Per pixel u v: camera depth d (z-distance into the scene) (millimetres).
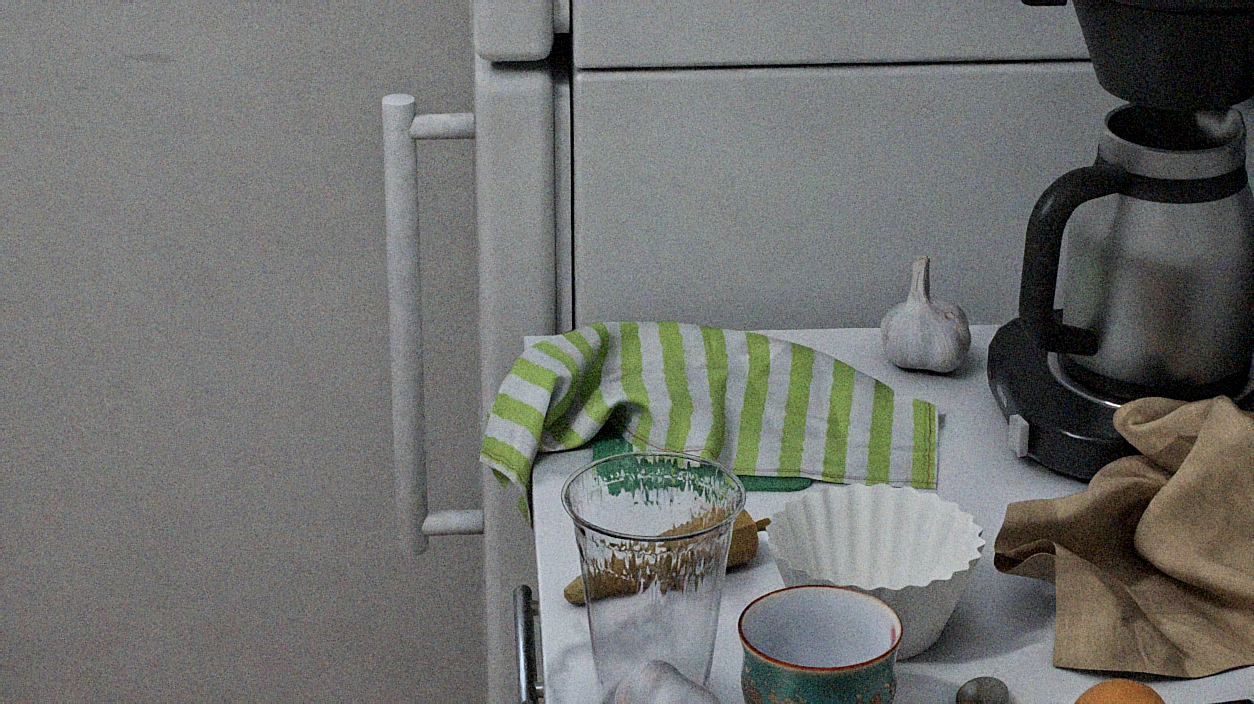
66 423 2983
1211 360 1916
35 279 2917
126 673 3105
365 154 2882
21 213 2888
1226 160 1880
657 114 2075
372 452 3015
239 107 2856
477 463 3026
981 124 2092
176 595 3070
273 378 2975
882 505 1792
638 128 2079
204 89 2846
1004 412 1970
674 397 1938
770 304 2140
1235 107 2097
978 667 1726
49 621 3075
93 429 2988
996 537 1751
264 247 2917
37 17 2808
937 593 1702
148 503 3025
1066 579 1723
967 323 2043
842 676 1597
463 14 2830
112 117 2853
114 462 3004
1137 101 1859
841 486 1911
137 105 2849
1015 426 1923
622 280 2126
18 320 2934
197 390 2976
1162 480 1850
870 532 1792
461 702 3141
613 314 2136
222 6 2813
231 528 3042
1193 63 1826
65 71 2831
